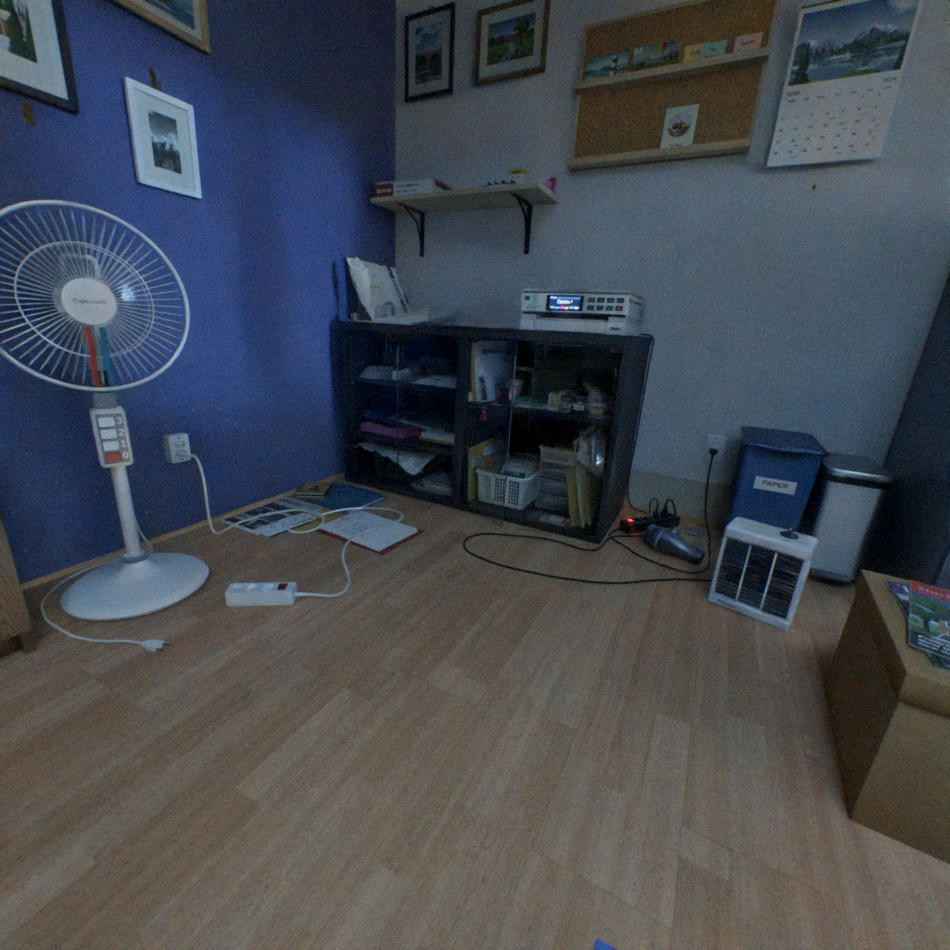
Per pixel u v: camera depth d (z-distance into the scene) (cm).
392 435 210.8
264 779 76.5
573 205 187.8
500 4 179.4
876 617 81.7
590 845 69.2
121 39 121.0
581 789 77.6
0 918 57.6
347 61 184.7
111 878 62.2
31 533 123.9
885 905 63.7
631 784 78.9
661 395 189.9
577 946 57.8
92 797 72.3
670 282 178.5
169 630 111.0
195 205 144.7
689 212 170.1
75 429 128.2
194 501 162.9
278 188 168.6
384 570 142.8
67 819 69.1
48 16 107.0
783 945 58.9
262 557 146.7
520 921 59.9
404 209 214.0
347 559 148.2
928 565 117.8
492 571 145.5
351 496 199.0
